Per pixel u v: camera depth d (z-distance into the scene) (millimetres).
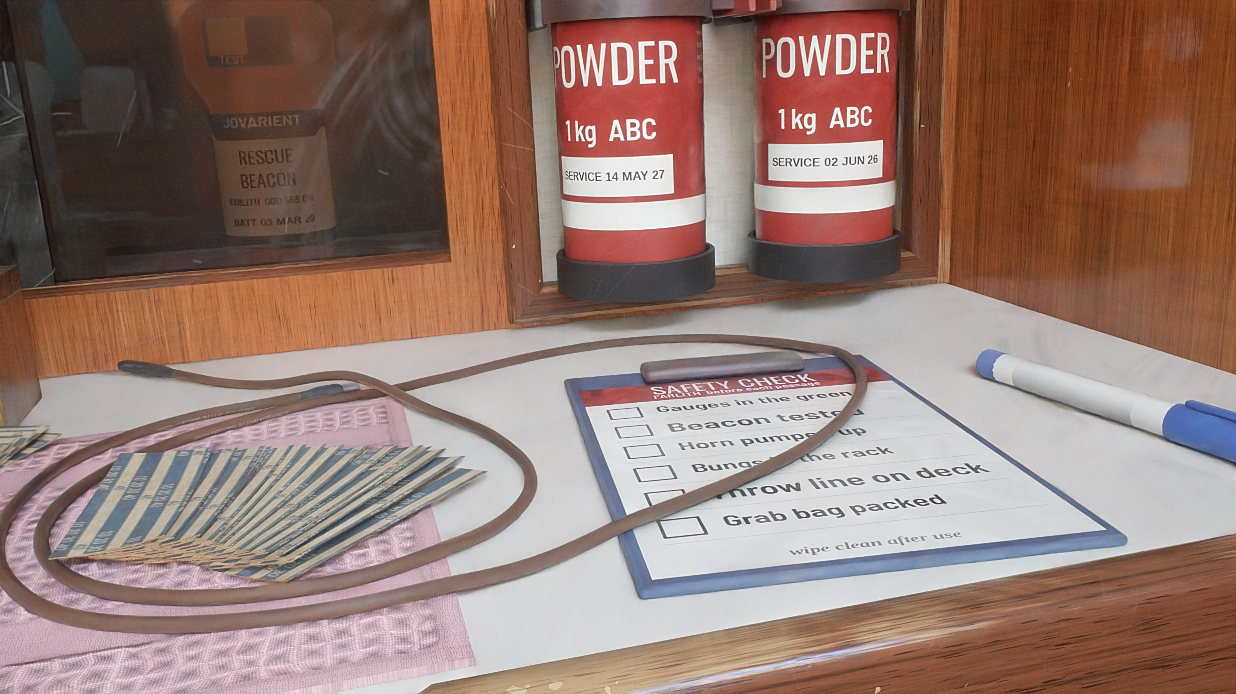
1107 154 559
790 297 685
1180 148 511
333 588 309
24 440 440
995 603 233
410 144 935
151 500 373
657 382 503
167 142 883
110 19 861
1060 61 587
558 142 600
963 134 683
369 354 596
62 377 577
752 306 673
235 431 462
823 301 679
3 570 324
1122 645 240
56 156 863
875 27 589
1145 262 541
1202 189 501
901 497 359
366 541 345
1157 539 329
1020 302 645
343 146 921
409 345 613
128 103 872
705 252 603
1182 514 346
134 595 306
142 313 581
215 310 591
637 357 565
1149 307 542
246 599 304
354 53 914
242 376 562
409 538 346
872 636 224
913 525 337
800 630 224
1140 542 327
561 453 427
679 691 212
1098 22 555
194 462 410
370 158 928
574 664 215
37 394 527
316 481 385
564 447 434
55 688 267
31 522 372
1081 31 568
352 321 613
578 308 633
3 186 855
